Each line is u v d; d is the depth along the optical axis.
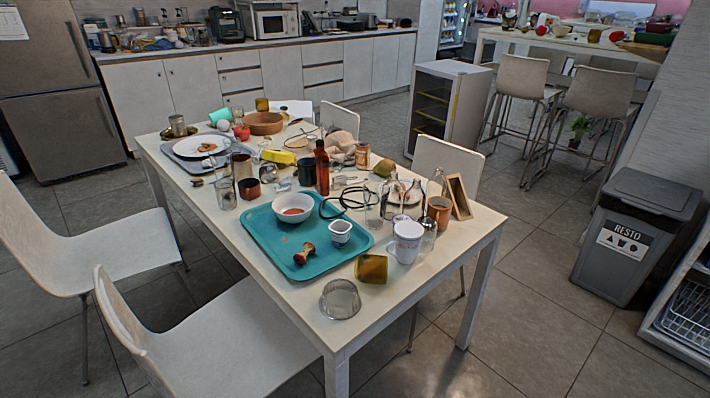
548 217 2.575
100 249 1.520
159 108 3.093
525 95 2.664
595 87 2.305
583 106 2.412
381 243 1.112
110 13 3.072
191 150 1.625
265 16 3.469
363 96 4.796
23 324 1.671
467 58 5.034
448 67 2.851
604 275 1.861
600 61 3.070
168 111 3.153
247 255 1.045
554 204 2.728
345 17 4.539
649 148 1.864
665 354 1.639
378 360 1.569
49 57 2.413
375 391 1.451
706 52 1.590
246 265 1.070
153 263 1.417
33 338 1.610
